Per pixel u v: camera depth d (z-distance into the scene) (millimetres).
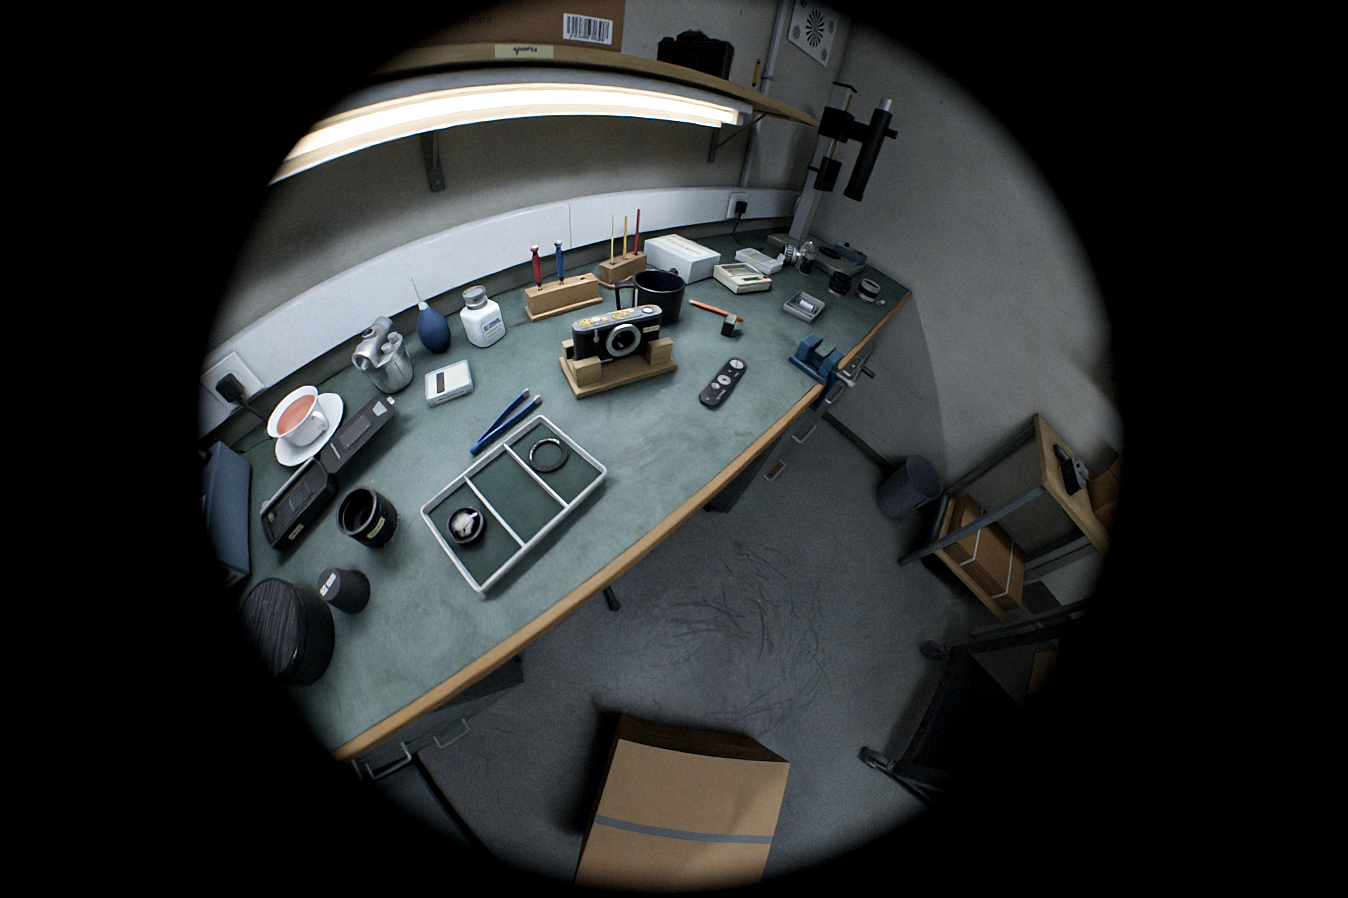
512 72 203
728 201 819
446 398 417
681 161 663
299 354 332
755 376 522
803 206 904
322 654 182
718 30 399
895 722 765
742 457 418
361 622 228
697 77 314
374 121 162
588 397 454
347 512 260
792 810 592
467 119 239
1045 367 683
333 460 300
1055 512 787
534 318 548
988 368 878
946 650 829
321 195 247
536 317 549
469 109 231
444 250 433
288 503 258
